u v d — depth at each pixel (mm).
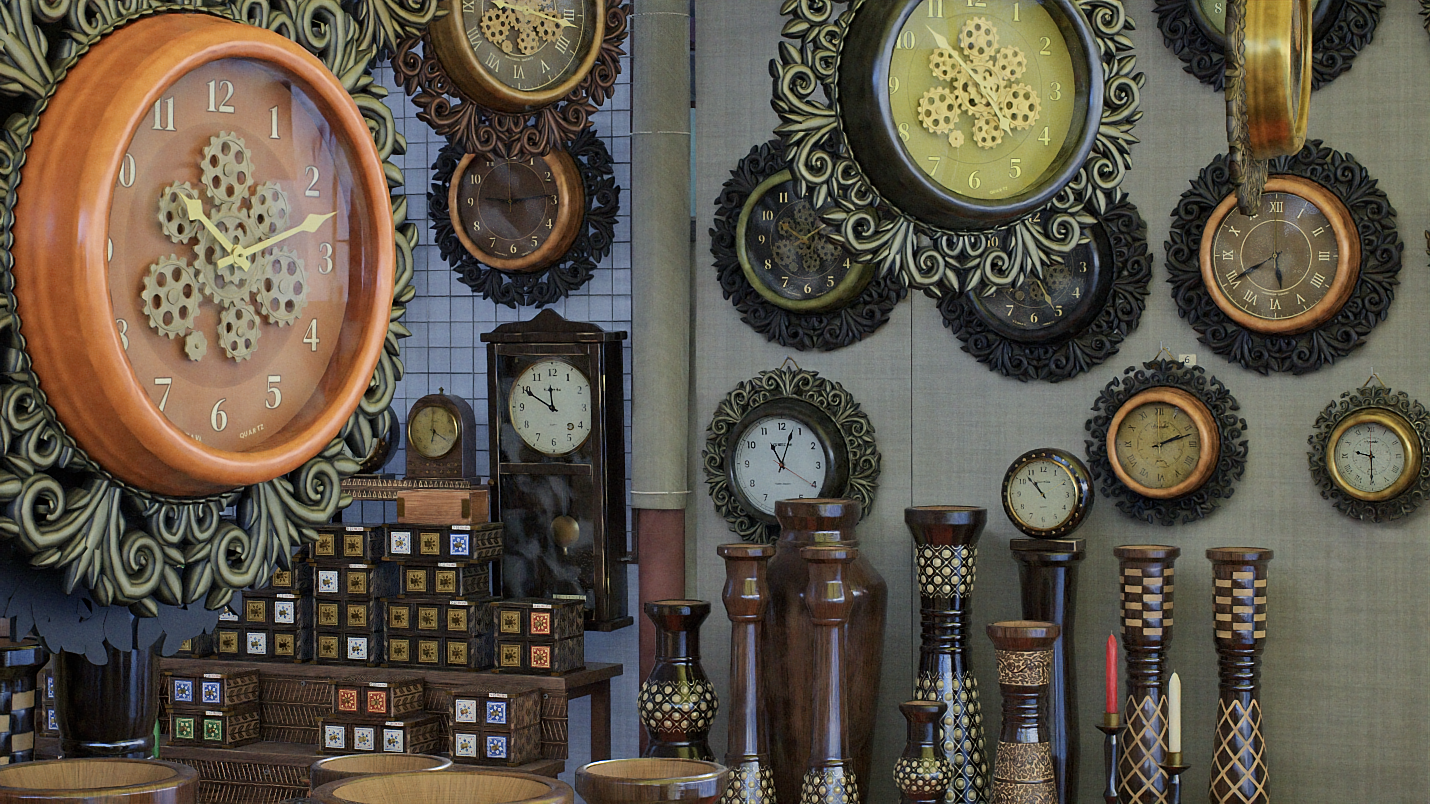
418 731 5427
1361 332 5032
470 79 4759
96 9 2217
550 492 5673
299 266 2350
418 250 5813
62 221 2133
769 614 5194
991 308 5270
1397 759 5052
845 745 5068
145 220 2218
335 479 2450
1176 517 5171
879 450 5416
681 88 5518
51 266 2136
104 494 2231
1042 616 5107
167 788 2168
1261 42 3601
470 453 5690
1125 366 5228
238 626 5693
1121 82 2993
